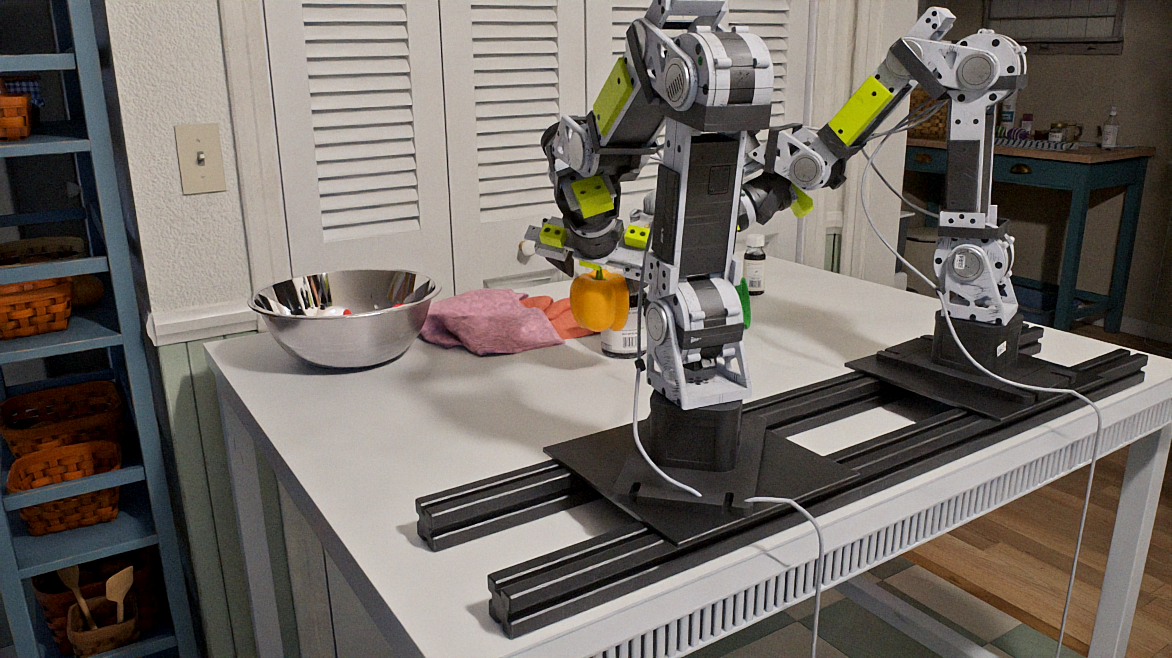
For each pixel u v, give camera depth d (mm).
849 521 861
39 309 1467
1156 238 3943
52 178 3634
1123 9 3872
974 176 1029
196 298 1498
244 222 1506
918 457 944
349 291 1440
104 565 2048
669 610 729
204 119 1437
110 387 2019
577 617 717
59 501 1577
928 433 952
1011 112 4331
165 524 1602
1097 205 4149
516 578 707
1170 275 3917
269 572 1532
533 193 1829
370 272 1444
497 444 1039
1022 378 1060
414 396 1190
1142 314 4052
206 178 1456
